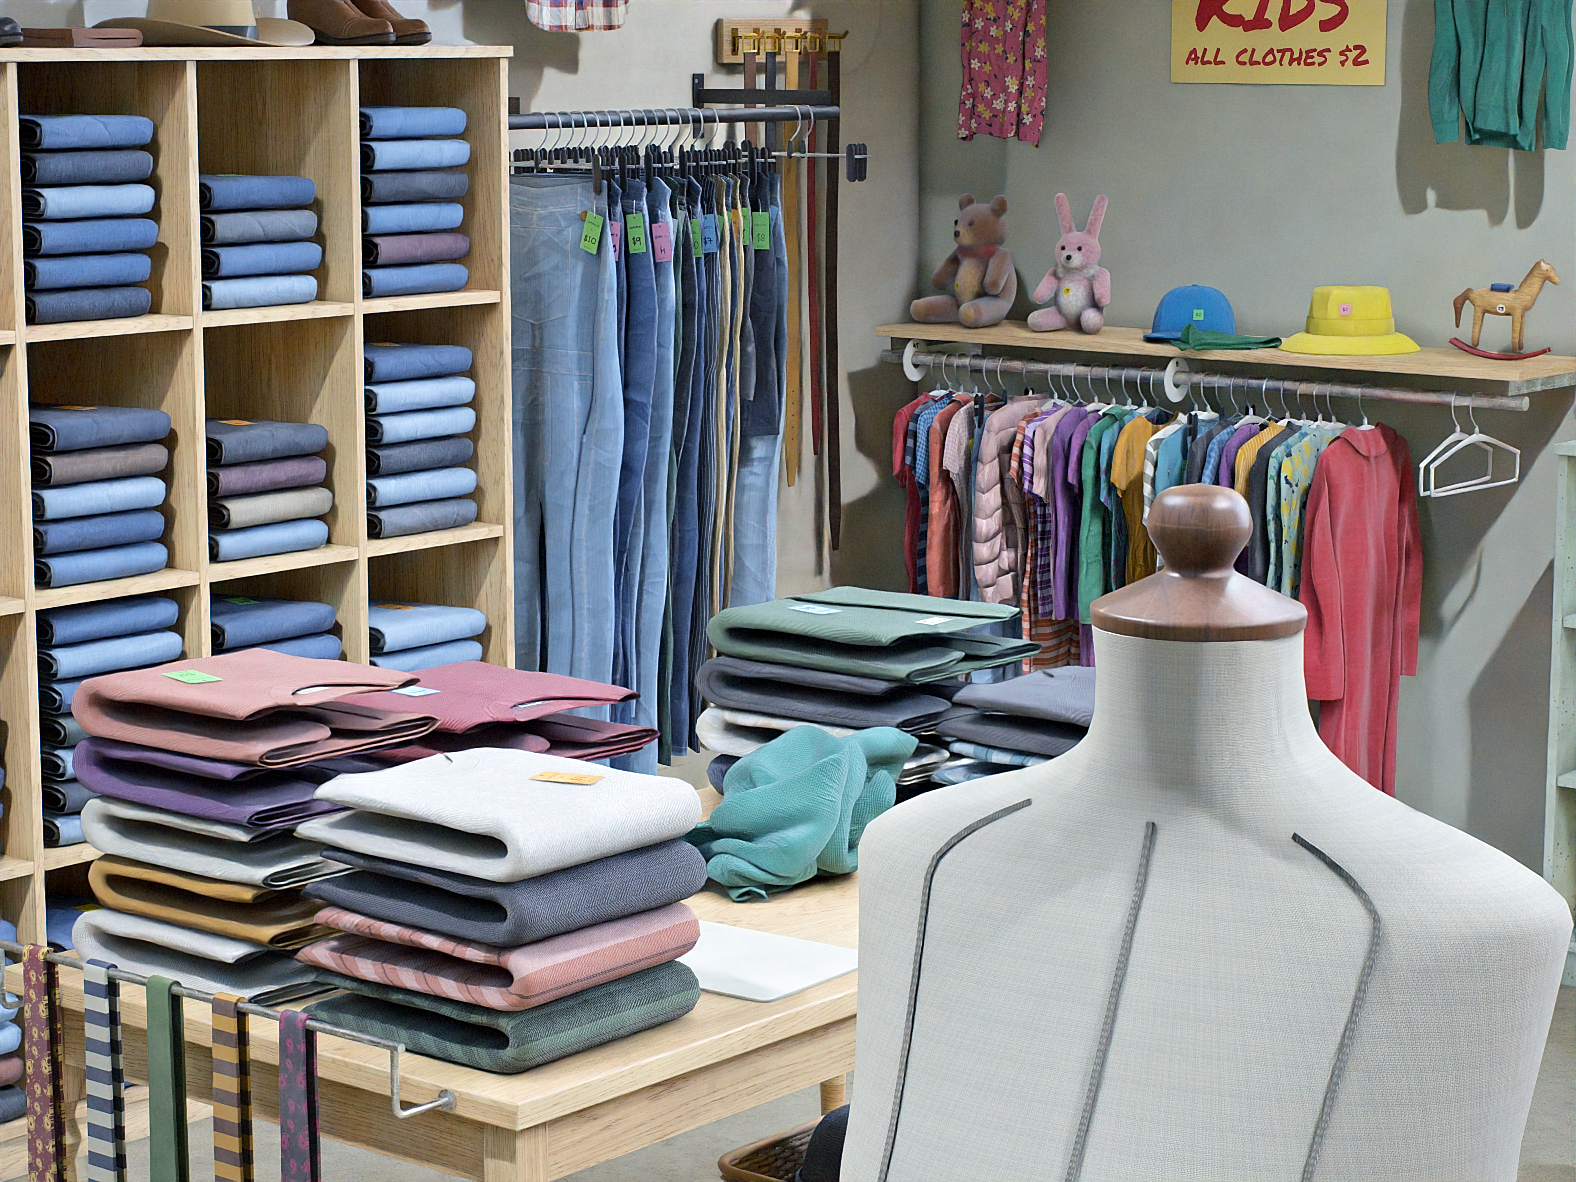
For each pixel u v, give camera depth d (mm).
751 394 6490
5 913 5463
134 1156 5559
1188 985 1573
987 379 7599
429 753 3839
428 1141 3399
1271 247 7105
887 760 4248
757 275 6487
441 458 6051
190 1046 3610
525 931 3314
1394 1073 1537
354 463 5852
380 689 3656
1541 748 6859
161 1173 3491
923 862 1672
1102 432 6943
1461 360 6629
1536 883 1577
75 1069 3759
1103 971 1594
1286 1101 1541
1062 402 7106
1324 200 7014
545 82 6706
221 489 5666
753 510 6621
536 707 3898
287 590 5996
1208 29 7133
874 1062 1663
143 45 5693
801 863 4023
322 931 3618
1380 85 6902
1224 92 7130
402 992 3426
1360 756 6729
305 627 5826
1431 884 1557
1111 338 7089
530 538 6363
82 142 5379
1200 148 7183
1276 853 1577
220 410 6048
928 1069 1629
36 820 5396
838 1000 3640
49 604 5375
